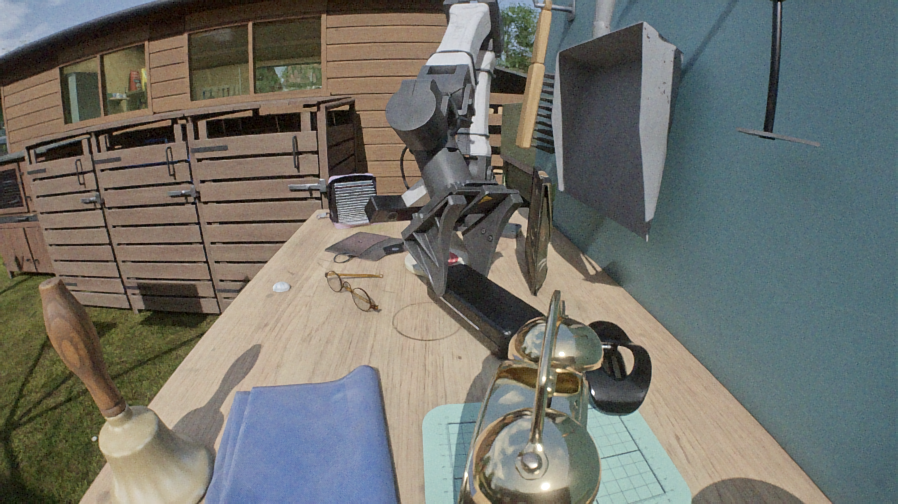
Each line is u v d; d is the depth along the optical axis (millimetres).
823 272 179
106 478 161
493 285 404
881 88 122
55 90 1964
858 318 148
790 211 209
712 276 301
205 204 1610
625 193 393
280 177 1693
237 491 178
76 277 1630
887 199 129
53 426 884
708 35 274
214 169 1520
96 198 1456
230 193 1569
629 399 252
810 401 177
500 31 579
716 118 284
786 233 214
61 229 1658
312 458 213
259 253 1688
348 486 188
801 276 199
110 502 146
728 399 257
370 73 2301
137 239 1590
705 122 300
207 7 1987
